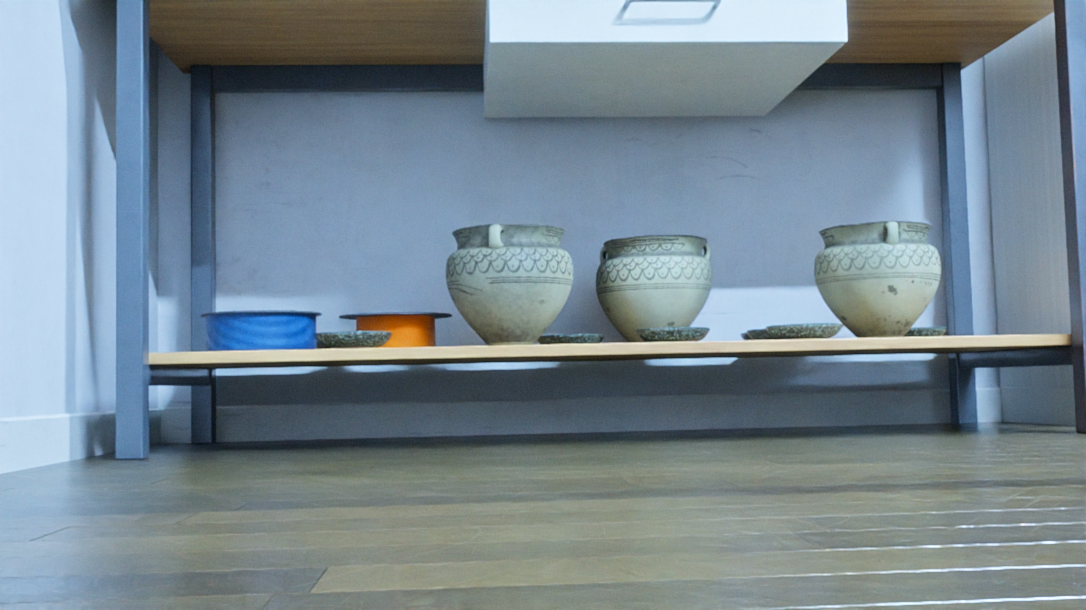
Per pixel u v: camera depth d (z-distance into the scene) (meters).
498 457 1.624
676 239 2.164
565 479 1.224
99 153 1.988
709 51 1.908
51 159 1.754
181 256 2.362
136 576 0.640
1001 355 2.192
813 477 1.178
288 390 2.358
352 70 2.342
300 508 0.987
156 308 2.340
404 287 2.389
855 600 0.524
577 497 1.027
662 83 2.106
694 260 2.168
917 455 1.469
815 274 2.141
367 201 2.396
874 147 2.480
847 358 2.444
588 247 2.421
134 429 1.777
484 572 0.626
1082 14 1.930
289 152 2.391
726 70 2.028
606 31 1.843
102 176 2.002
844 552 0.668
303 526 0.856
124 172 1.802
